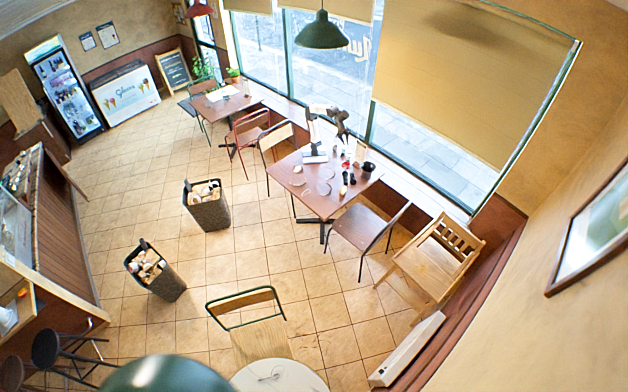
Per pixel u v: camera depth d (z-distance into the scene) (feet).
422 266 5.029
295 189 6.455
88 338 5.401
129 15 10.990
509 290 2.939
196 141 11.765
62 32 8.907
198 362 1.146
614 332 0.793
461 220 6.288
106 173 10.700
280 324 5.398
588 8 1.871
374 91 6.258
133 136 12.437
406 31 4.593
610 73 2.127
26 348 4.482
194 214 7.644
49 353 3.851
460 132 5.066
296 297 7.267
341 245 8.280
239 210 9.179
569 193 2.922
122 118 13.123
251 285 7.489
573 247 1.849
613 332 0.801
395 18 4.572
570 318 1.289
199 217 7.825
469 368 2.257
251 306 7.101
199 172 10.430
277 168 6.922
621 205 1.317
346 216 7.118
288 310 7.036
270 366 4.050
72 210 8.669
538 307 1.872
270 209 9.186
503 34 3.231
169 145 11.696
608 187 1.690
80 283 6.391
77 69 10.828
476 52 3.804
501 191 4.916
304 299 7.229
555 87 3.209
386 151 7.734
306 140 9.988
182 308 7.007
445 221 5.471
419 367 3.726
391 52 5.189
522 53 3.174
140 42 12.545
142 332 6.495
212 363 6.107
